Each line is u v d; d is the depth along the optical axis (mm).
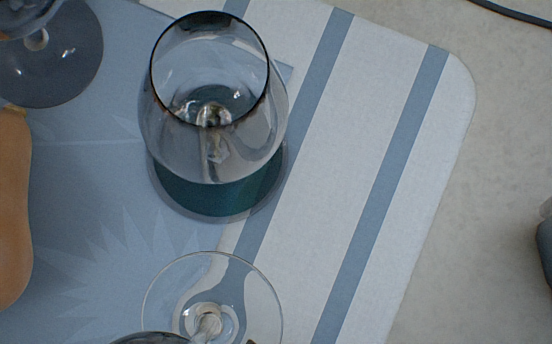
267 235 891
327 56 910
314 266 888
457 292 995
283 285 886
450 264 998
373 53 911
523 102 1017
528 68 1021
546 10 1028
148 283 883
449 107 905
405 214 894
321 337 881
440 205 1005
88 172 895
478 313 993
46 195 892
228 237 891
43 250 886
